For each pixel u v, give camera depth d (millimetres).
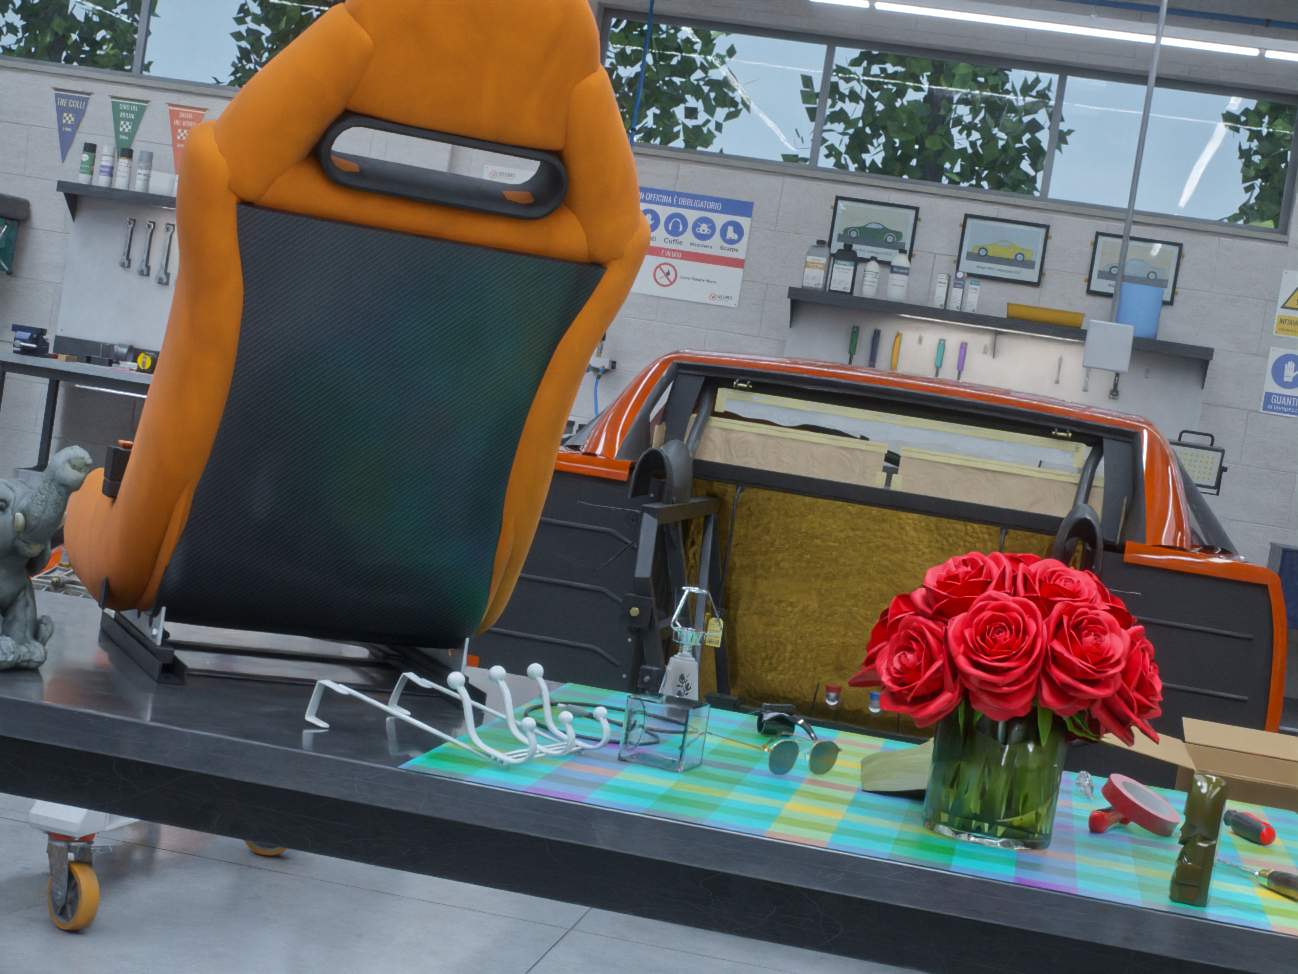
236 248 2555
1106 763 5192
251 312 2600
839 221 10539
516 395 2758
